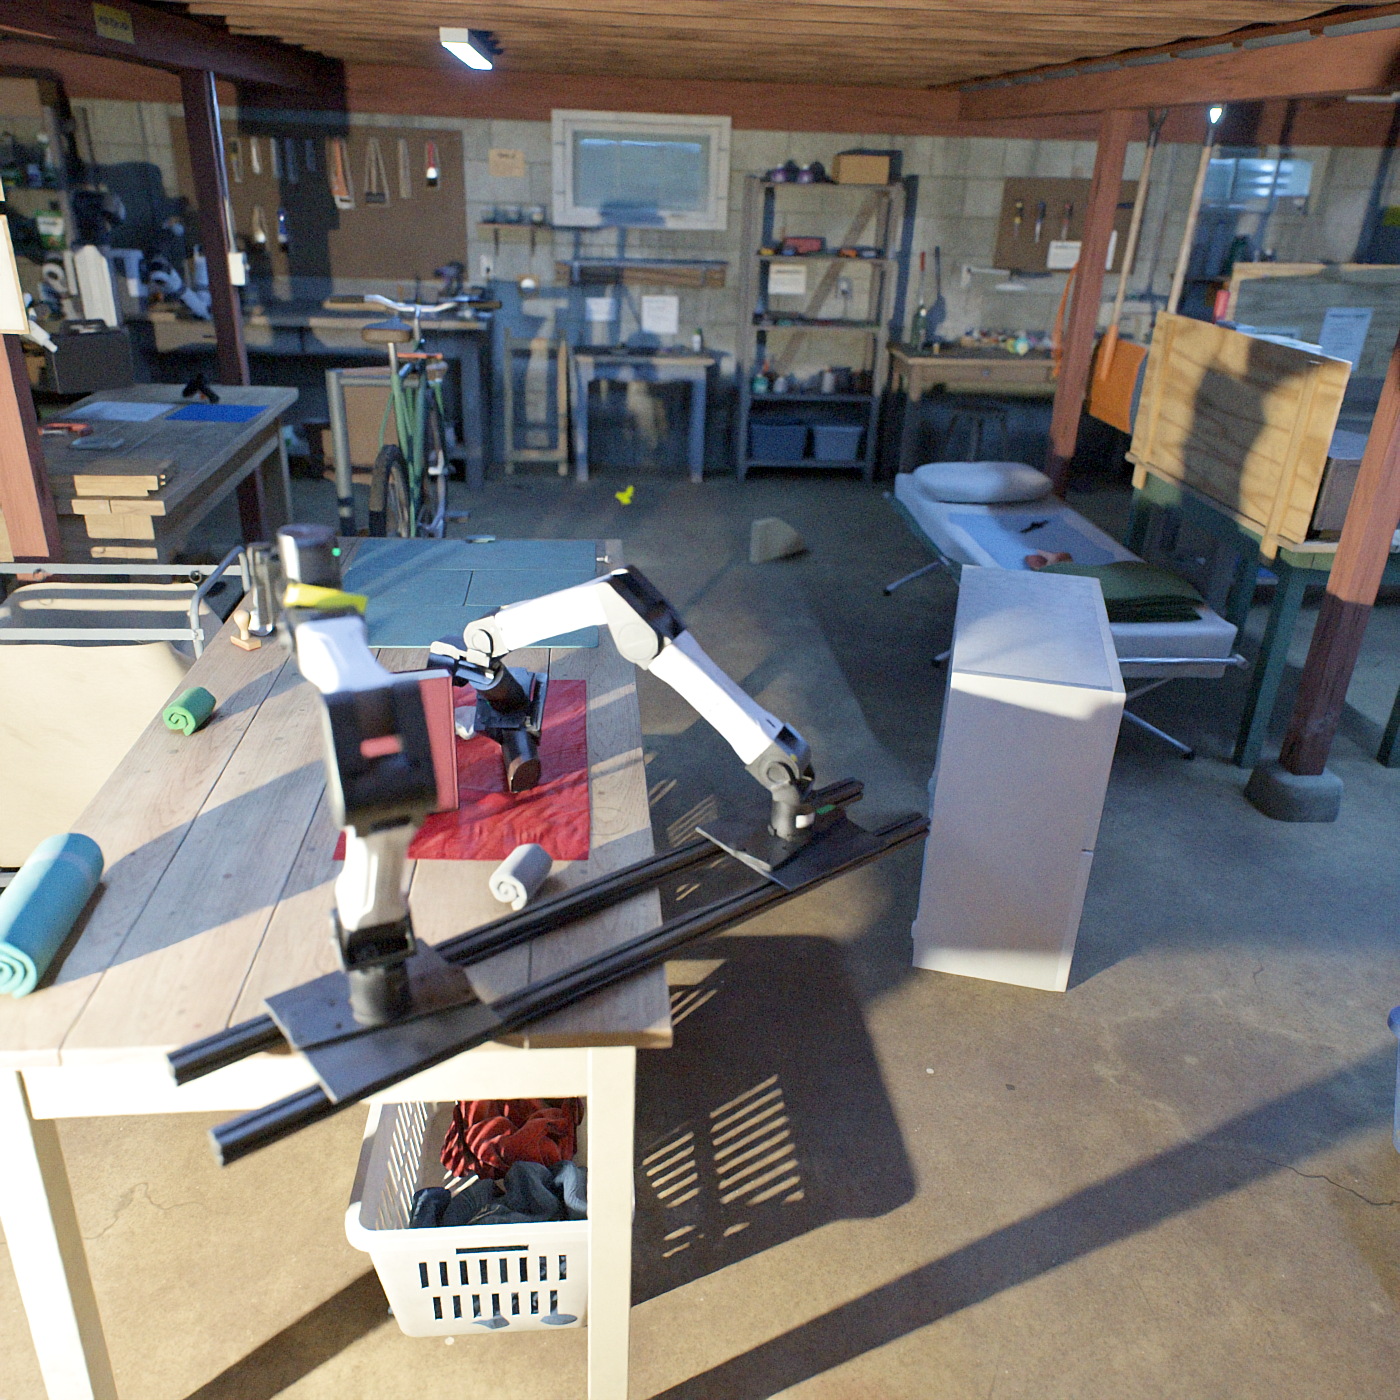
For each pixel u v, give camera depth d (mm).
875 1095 2423
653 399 7045
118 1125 2290
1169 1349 1936
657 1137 2300
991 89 6002
